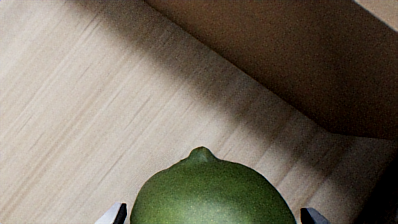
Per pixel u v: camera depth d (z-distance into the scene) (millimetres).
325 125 207
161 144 212
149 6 209
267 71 191
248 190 162
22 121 209
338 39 131
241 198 160
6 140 209
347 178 215
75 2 207
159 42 209
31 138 210
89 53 209
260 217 157
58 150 210
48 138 210
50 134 210
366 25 116
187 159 180
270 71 188
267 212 159
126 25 209
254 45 174
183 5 182
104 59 209
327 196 215
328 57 145
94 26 208
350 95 161
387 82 136
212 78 211
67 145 210
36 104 209
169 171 178
